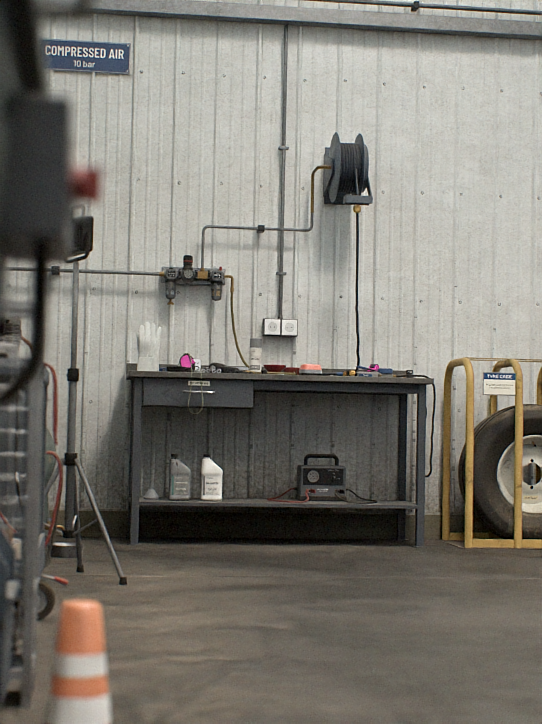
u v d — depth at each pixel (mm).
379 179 7678
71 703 2083
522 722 2833
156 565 5901
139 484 6914
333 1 7621
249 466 7507
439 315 7703
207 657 3557
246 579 5424
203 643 3788
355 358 7630
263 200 7603
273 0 7662
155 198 7523
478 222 7762
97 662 2107
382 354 7652
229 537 7467
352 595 4966
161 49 7564
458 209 7736
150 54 7553
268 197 7608
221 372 7215
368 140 7699
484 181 7778
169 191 7535
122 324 7467
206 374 6944
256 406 7544
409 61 7753
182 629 4043
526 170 7814
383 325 7661
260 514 7495
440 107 7764
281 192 7572
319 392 7494
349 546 7078
